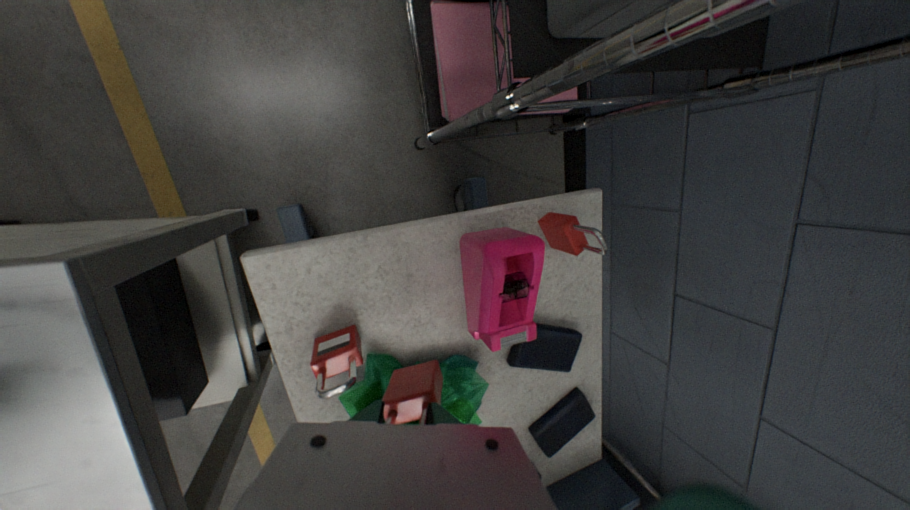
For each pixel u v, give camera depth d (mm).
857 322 494
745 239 612
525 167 1006
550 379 411
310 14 726
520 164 997
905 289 443
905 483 483
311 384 303
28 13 582
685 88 654
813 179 505
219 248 598
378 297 305
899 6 398
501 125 946
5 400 262
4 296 247
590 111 859
